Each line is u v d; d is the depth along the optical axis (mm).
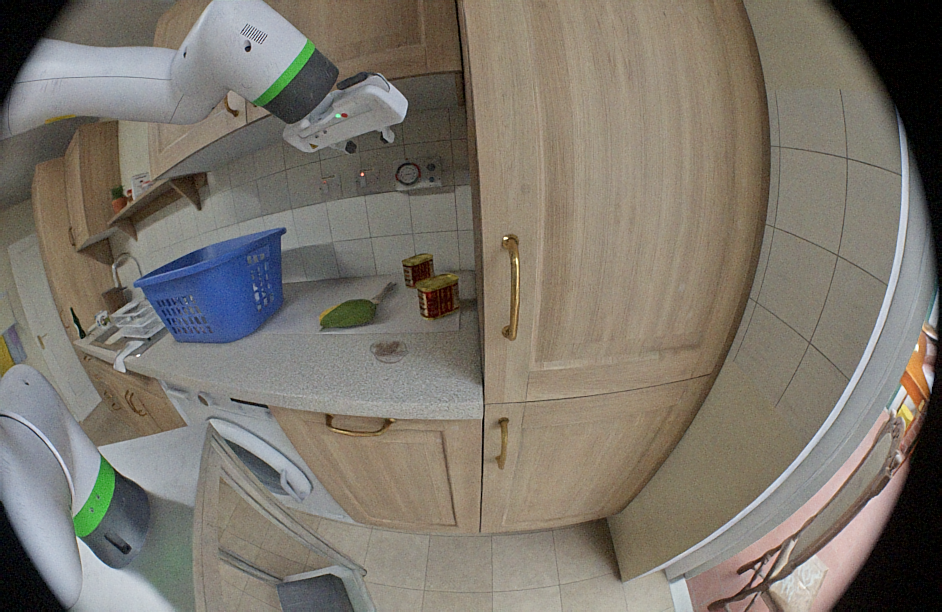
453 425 482
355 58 414
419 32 391
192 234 934
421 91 546
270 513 404
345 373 488
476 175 326
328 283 946
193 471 230
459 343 557
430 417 425
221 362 523
